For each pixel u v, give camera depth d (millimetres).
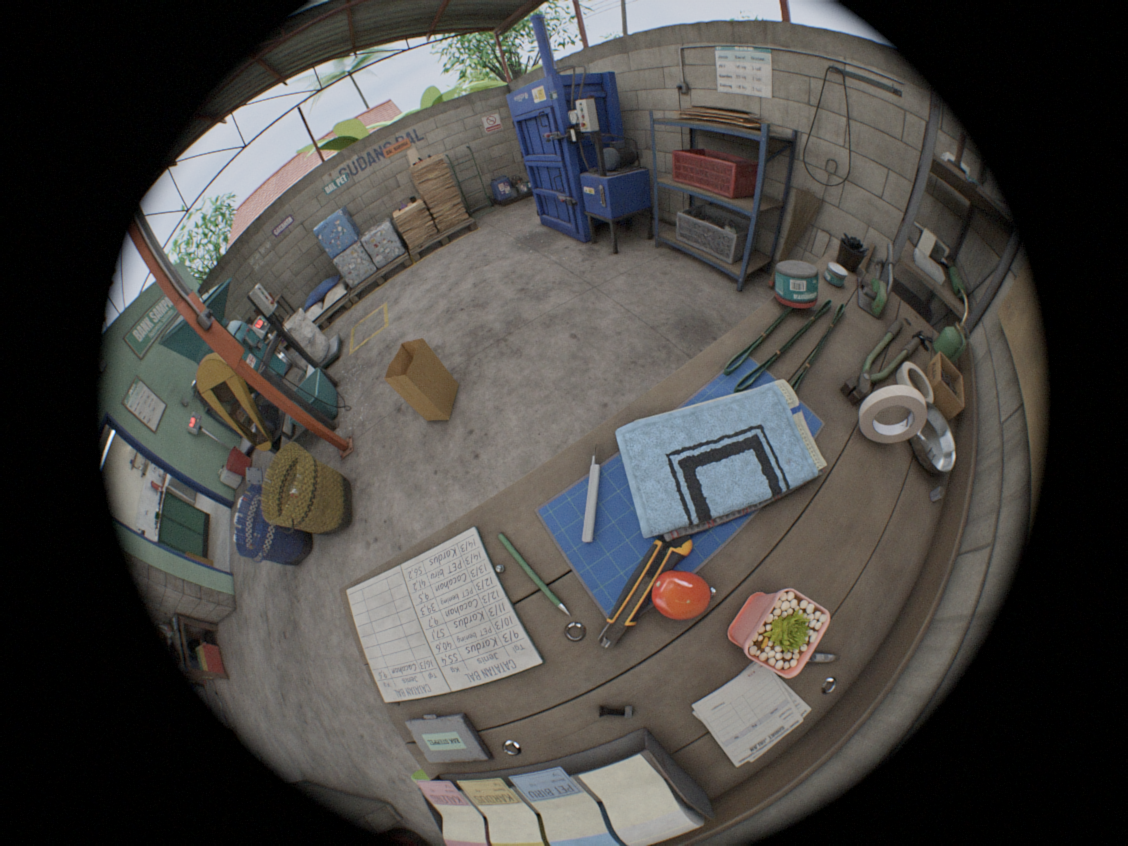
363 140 2074
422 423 1584
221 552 1172
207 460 1315
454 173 3096
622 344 1639
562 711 205
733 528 300
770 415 341
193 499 1683
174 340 455
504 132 3119
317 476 1105
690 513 298
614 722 188
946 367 263
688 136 1545
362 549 1176
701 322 1637
